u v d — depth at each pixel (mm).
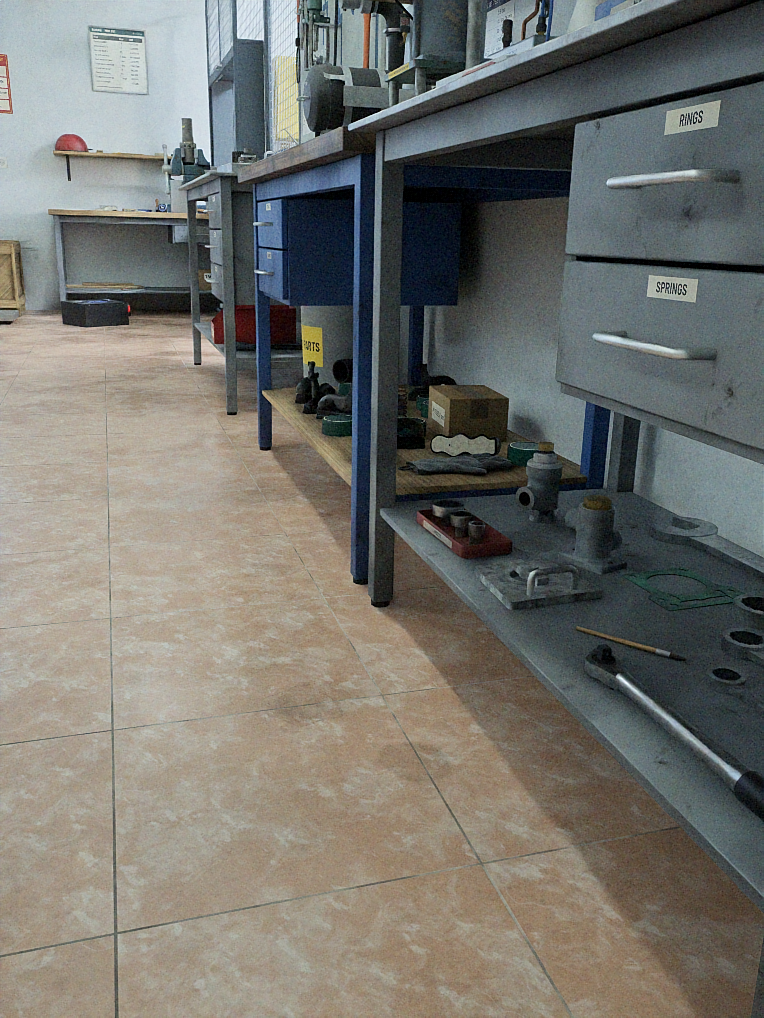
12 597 1734
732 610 1213
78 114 7283
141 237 7672
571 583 1263
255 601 1737
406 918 944
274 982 862
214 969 875
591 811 1125
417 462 1924
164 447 2944
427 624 1651
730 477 1574
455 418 2169
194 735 1274
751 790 793
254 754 1231
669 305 756
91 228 7544
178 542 2055
